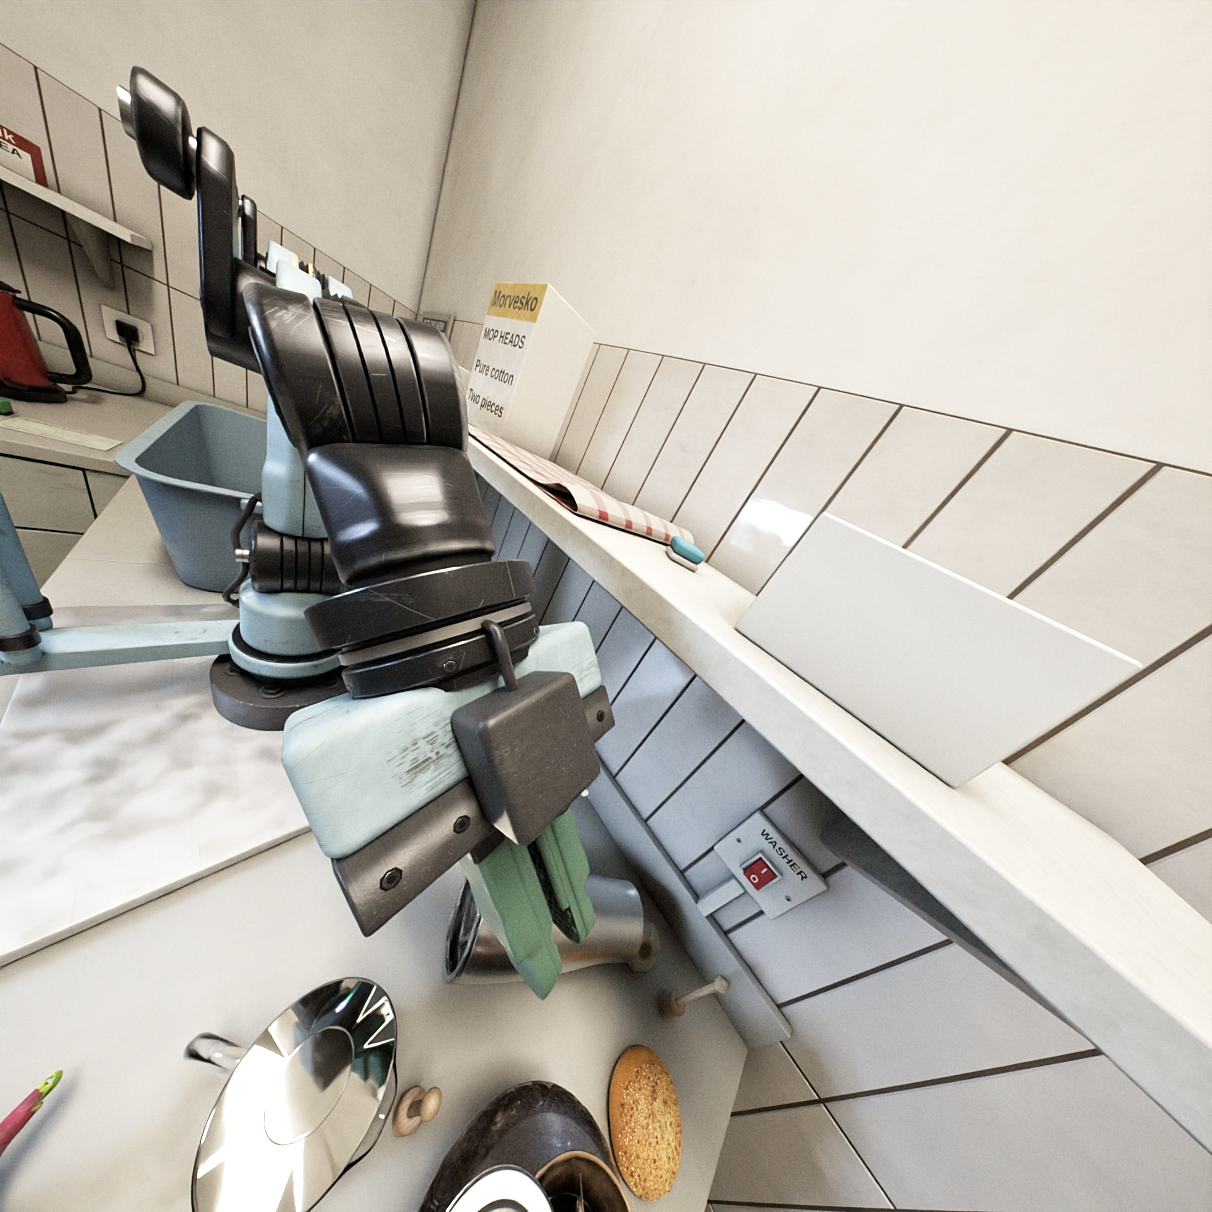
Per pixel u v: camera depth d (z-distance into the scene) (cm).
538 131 62.7
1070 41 19.6
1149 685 18.2
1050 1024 20.5
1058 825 14.9
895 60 25.7
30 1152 15.6
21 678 29.5
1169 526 17.7
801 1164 30.8
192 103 70.5
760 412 33.9
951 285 23.9
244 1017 21.9
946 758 11.7
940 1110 24.1
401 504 8.0
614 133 48.3
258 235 86.6
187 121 9.1
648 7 43.5
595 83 51.2
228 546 46.2
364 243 99.3
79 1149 16.2
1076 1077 19.7
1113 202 18.8
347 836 6.3
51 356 77.7
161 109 8.4
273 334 6.6
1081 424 19.9
